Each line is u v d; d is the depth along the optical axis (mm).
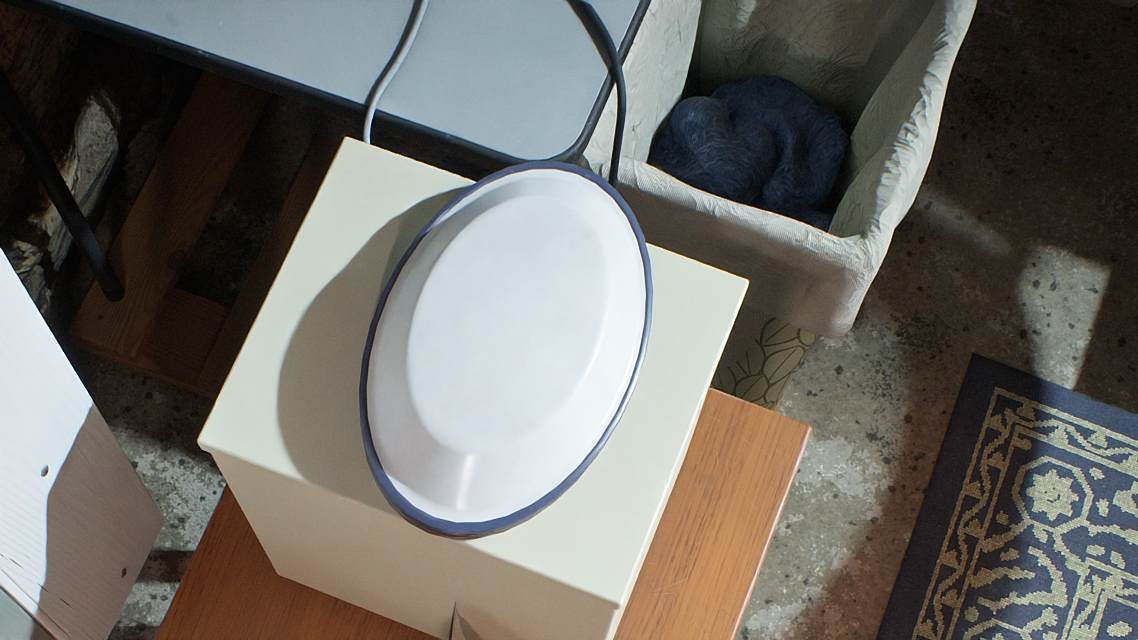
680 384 717
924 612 1675
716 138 1367
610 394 692
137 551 936
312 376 721
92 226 1796
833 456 1726
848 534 1703
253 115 1796
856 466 1722
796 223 1108
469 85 989
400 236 738
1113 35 1855
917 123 1125
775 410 1697
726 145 1364
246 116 1796
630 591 899
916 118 1126
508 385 673
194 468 1733
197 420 1747
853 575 1692
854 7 1287
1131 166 1810
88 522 839
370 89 989
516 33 998
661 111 1378
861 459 1724
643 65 1193
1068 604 1675
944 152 1817
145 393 1756
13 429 704
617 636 940
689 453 968
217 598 950
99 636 927
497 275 684
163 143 1834
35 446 735
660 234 1174
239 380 721
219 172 1779
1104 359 1750
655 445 710
